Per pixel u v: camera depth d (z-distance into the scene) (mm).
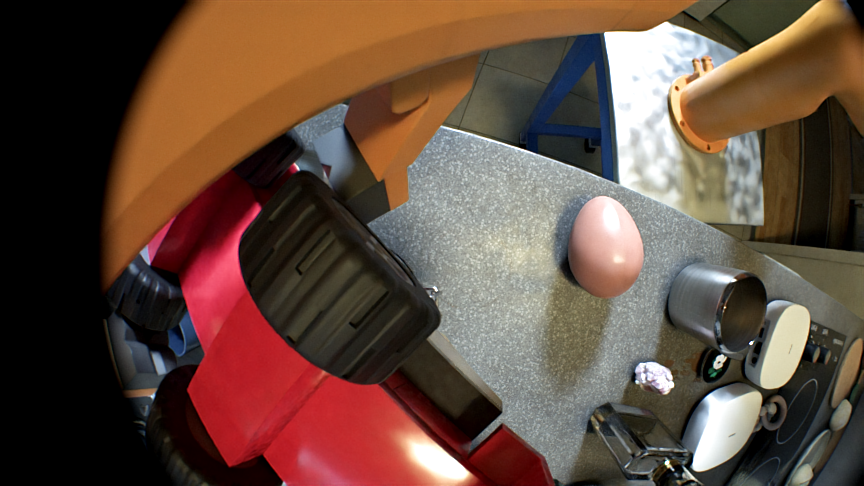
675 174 370
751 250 294
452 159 241
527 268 257
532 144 943
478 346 258
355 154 53
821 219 1471
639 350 281
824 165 1449
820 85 141
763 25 940
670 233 274
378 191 55
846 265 690
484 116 1113
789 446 369
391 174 53
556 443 279
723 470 337
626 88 350
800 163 1389
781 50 164
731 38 1241
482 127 1116
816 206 1448
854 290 631
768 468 363
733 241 288
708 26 1214
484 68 1092
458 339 255
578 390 275
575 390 275
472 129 1112
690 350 291
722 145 368
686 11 1137
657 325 281
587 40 399
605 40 341
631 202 265
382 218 237
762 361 273
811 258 875
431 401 51
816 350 306
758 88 215
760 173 396
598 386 278
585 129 962
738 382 313
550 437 277
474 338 257
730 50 370
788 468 398
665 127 363
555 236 258
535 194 253
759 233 1360
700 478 328
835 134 1479
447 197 243
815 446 410
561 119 1154
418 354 53
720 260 287
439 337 67
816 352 307
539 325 263
